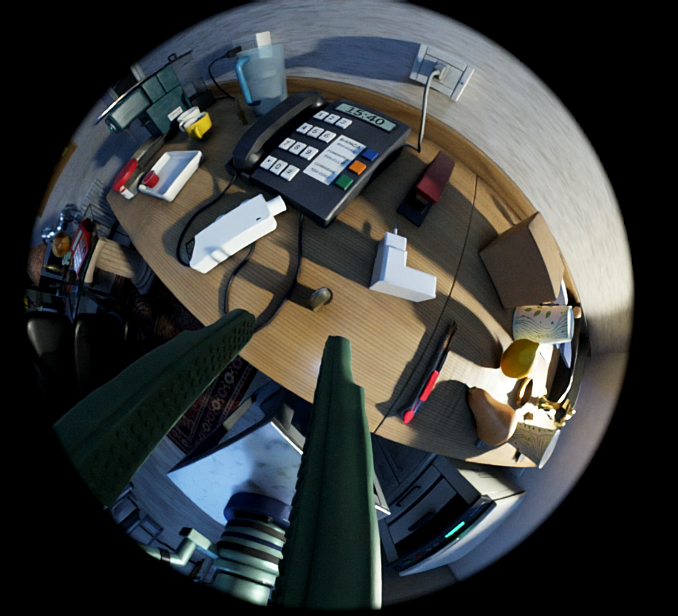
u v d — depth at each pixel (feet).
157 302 3.446
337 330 0.640
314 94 0.505
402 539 0.716
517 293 0.548
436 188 0.534
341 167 0.586
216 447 0.848
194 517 2.372
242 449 0.754
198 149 0.743
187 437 3.040
